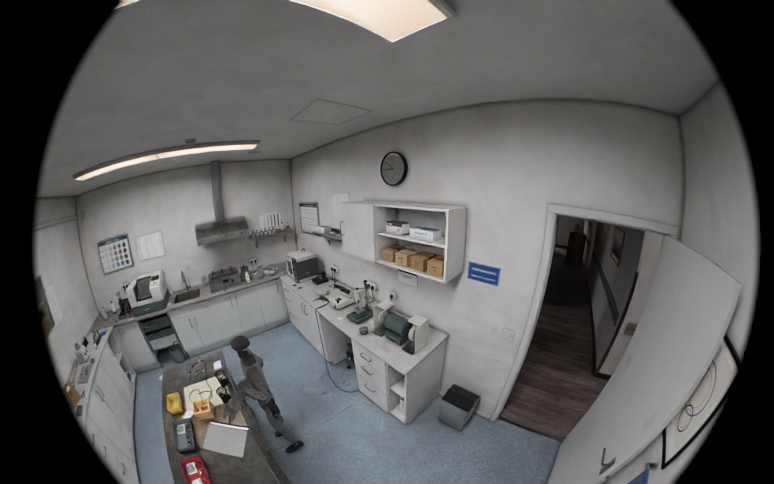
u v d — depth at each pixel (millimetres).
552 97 932
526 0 297
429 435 1606
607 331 1916
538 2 285
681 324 320
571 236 5523
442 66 837
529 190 1222
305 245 3664
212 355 1361
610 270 2468
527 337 1366
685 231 458
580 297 3787
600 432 625
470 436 1535
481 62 751
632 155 694
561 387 1833
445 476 1152
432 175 1703
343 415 1835
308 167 3106
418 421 1781
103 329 846
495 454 1279
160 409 1045
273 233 3431
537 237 1243
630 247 1703
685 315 306
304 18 434
